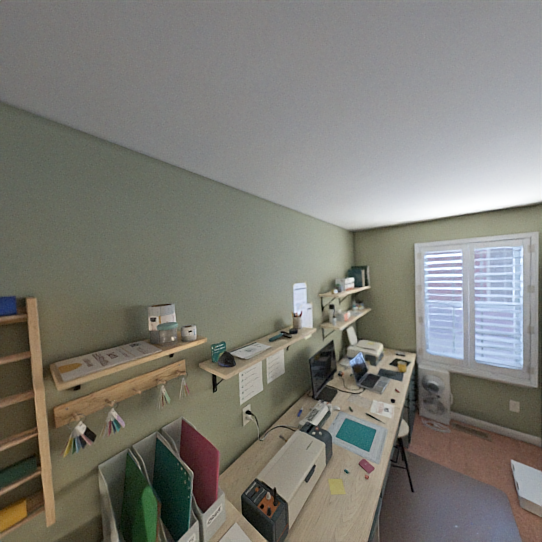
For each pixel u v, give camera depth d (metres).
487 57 0.551
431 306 2.536
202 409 1.129
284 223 1.745
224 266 1.254
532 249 2.026
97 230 0.791
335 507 1.004
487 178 1.351
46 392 0.684
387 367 2.371
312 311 2.109
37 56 0.501
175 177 1.027
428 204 1.877
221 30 0.464
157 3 0.413
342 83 0.610
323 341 2.298
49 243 0.693
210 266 1.178
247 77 0.578
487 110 0.744
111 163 0.827
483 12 0.452
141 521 0.715
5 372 0.620
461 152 1.019
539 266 2.046
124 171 0.861
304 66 0.554
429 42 0.508
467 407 2.442
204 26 0.455
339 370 2.350
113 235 0.829
